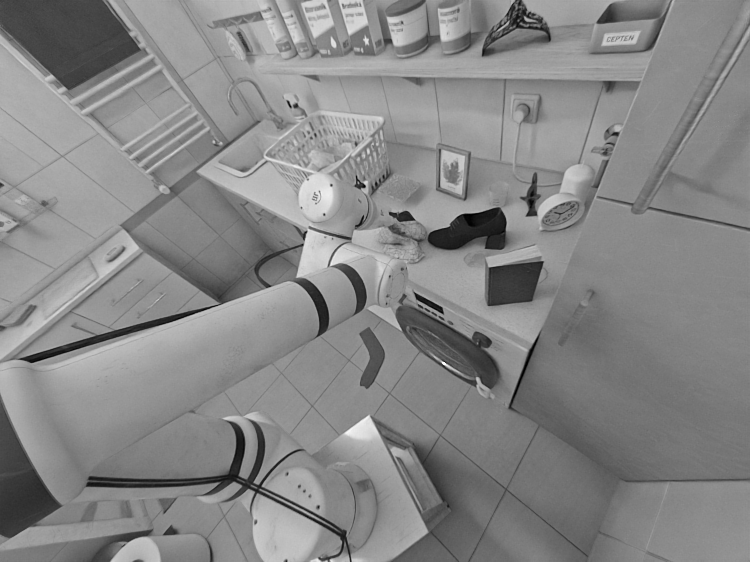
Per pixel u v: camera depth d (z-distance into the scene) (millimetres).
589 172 764
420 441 1427
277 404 1753
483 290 798
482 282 813
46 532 1198
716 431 536
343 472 745
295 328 381
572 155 896
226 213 2213
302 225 1198
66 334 1515
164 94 1681
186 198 1976
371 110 1300
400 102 1164
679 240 328
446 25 721
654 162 288
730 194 270
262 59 1530
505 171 1037
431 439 1418
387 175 1206
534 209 893
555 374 785
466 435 1386
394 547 699
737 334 368
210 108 1870
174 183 1891
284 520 550
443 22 721
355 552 714
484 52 725
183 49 1663
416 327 1133
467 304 788
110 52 1400
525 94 848
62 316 1463
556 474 1217
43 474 202
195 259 2182
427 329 1051
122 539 1430
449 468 1333
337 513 588
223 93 1889
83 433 227
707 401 492
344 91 1319
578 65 574
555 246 811
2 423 194
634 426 721
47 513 218
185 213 2008
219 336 314
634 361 535
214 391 313
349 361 1778
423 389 1561
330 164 1151
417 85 1053
